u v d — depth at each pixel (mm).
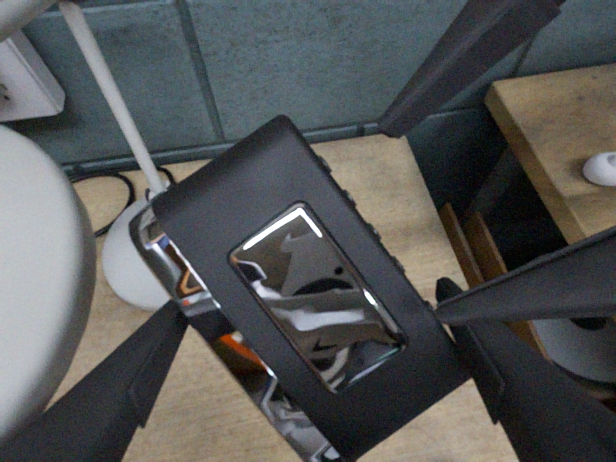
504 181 615
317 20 406
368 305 117
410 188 515
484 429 371
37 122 456
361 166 536
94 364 410
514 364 97
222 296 122
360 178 525
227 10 381
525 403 87
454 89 115
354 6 400
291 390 125
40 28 368
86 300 112
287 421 127
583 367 644
